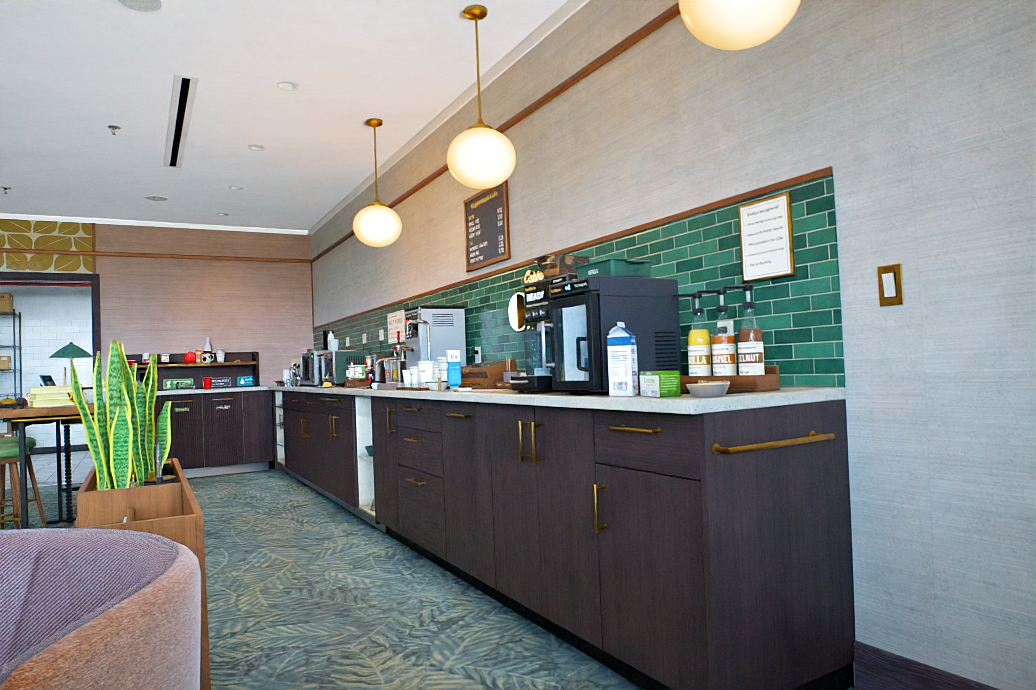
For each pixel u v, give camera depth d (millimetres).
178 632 902
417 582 3183
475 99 4127
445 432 3138
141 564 1051
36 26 3119
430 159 4769
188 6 3042
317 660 2337
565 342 2342
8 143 4621
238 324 7591
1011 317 1602
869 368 1933
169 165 5308
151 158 5125
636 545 1944
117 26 3174
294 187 6130
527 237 3615
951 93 1709
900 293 1841
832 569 1934
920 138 1785
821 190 2046
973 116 1664
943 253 1741
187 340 7319
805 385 2113
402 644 2456
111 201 6281
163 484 1986
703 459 1706
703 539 1711
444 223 4575
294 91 4045
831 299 2026
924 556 1798
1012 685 1604
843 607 1953
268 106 4251
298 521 4615
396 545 3883
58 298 9867
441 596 2972
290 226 7726
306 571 3422
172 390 6761
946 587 1746
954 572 1728
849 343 1987
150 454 2231
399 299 5383
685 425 1761
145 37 3297
